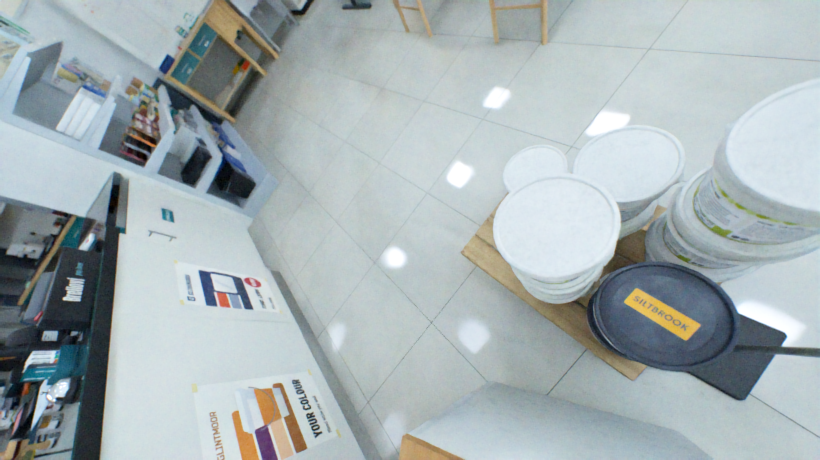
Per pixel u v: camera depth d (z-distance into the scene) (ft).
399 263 5.250
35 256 12.168
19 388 6.392
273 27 13.678
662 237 2.410
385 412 4.433
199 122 10.159
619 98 4.062
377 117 7.167
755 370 2.536
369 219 6.086
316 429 3.899
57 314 2.954
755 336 2.600
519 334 3.762
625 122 3.911
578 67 4.575
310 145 8.594
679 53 3.826
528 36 5.354
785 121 1.282
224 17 11.172
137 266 4.280
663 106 3.720
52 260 12.831
